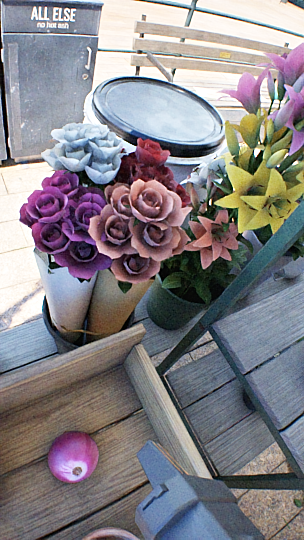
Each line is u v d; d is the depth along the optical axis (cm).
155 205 38.7
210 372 98.9
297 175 48.2
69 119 186.3
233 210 65.0
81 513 41.9
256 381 55.0
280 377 56.6
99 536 33.7
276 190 50.5
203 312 114.4
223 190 65.9
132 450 48.9
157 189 40.2
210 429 88.1
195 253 80.2
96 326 65.5
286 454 51.5
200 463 41.2
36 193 41.5
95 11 142.1
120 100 86.2
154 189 40.2
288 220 40.4
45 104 170.8
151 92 94.4
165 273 106.4
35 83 157.9
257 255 46.9
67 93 171.6
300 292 71.2
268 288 129.6
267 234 91.3
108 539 40.1
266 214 53.5
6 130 180.0
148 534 19.7
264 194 54.0
